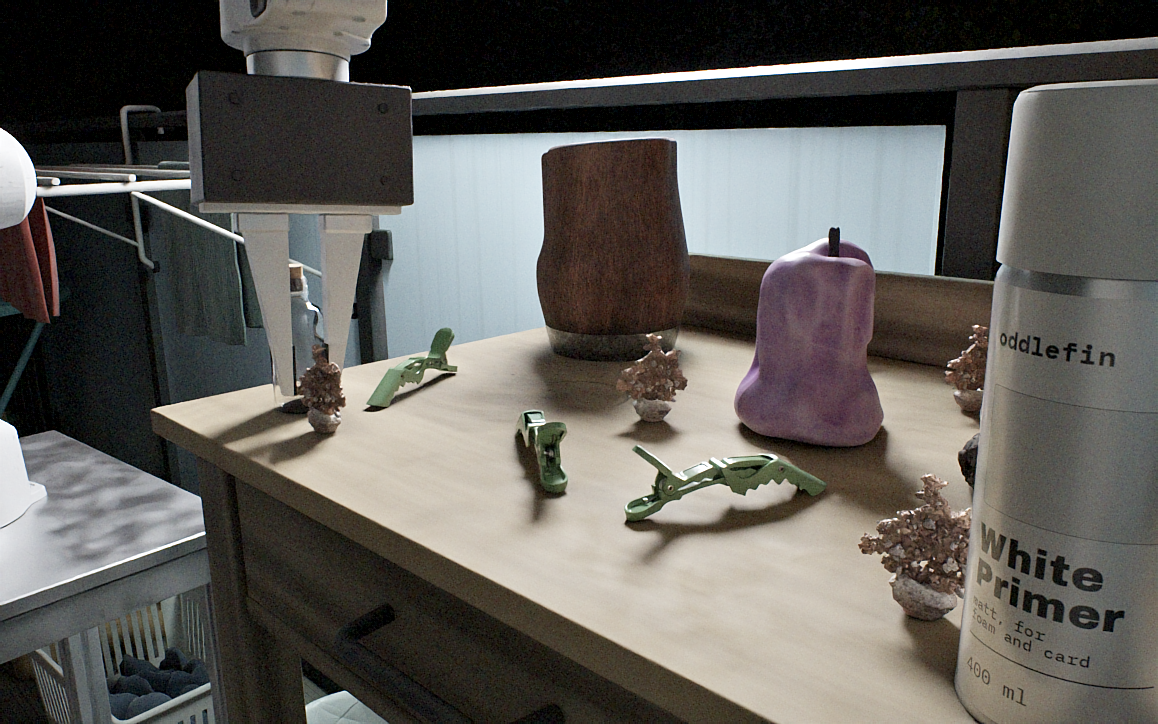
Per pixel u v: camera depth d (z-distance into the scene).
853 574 0.397
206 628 0.950
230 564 0.663
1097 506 0.258
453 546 0.433
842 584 0.389
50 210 1.866
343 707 1.334
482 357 0.797
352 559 0.537
